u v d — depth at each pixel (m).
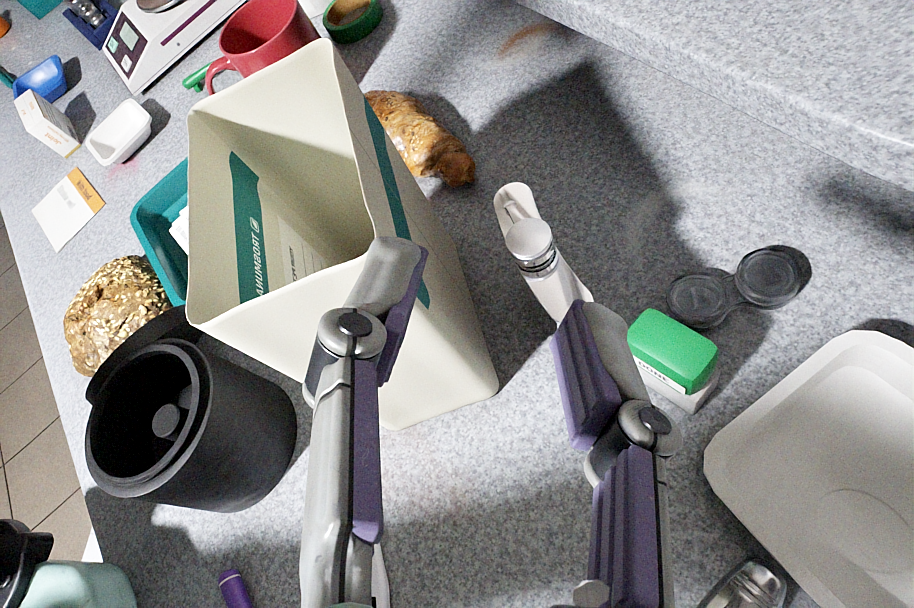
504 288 0.390
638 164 0.396
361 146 0.239
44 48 0.847
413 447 0.363
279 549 0.365
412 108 0.442
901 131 0.243
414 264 0.118
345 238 0.391
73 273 0.574
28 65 0.839
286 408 0.395
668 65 0.323
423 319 0.247
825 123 0.262
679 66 0.316
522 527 0.319
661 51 0.319
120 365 0.352
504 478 0.334
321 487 0.070
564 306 0.262
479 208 0.428
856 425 0.282
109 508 0.427
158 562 0.392
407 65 0.530
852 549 0.262
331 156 0.325
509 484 0.332
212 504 0.357
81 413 0.482
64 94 0.762
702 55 0.298
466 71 0.498
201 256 0.238
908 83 0.252
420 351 0.276
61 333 0.539
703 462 0.302
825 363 0.276
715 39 0.299
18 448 1.790
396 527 0.344
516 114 0.456
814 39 0.277
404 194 0.296
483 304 0.390
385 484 0.359
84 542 1.538
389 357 0.101
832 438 0.283
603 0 0.340
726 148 0.377
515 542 0.317
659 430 0.096
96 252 0.575
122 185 0.611
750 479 0.288
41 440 1.770
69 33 0.842
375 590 0.322
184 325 0.403
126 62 0.670
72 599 0.328
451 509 0.337
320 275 0.203
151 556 0.396
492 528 0.325
